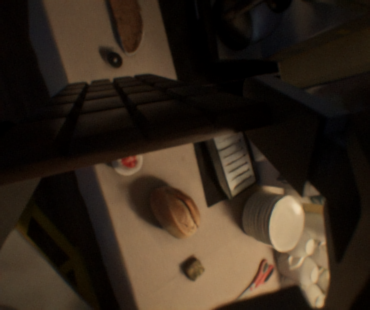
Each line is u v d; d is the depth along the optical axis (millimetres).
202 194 633
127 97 96
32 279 556
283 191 824
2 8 988
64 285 593
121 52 513
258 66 749
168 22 573
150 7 550
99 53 489
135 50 514
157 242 561
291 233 673
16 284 540
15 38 1012
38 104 1058
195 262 600
